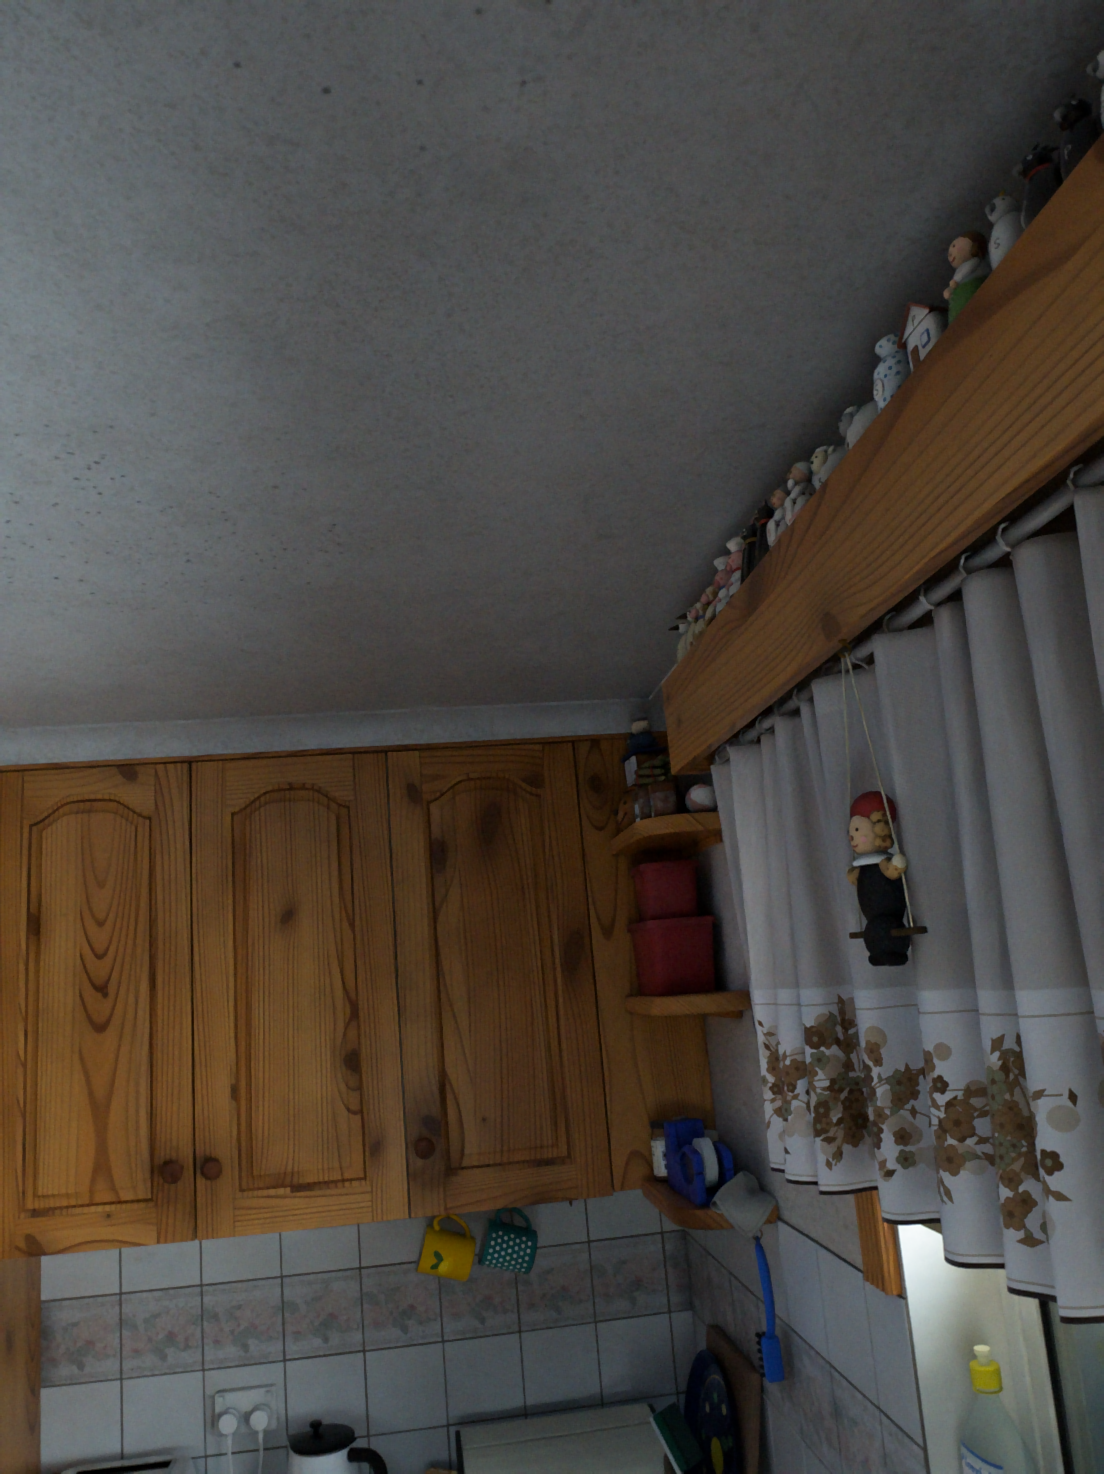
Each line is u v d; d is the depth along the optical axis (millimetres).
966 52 588
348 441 963
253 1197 1743
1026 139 657
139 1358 1945
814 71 594
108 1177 1722
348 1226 2045
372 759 1941
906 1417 1135
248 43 546
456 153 635
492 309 789
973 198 708
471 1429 1893
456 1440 1850
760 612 1052
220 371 837
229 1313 1983
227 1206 1734
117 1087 1756
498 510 1133
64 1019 1770
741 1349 1754
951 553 702
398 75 575
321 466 1005
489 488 1080
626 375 894
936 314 708
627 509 1157
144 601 1301
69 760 1866
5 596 1247
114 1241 1700
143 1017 1796
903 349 778
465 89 588
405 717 1932
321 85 577
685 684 1348
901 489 744
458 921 1892
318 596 1335
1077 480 629
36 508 1037
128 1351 1946
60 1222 1697
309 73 568
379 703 1862
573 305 793
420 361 848
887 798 831
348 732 1932
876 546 788
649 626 1564
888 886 809
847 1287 1286
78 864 1832
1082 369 539
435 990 1861
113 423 898
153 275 718
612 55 574
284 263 719
